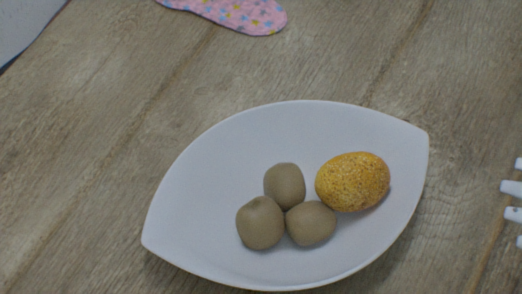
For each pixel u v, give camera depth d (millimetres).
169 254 777
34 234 873
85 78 998
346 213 849
